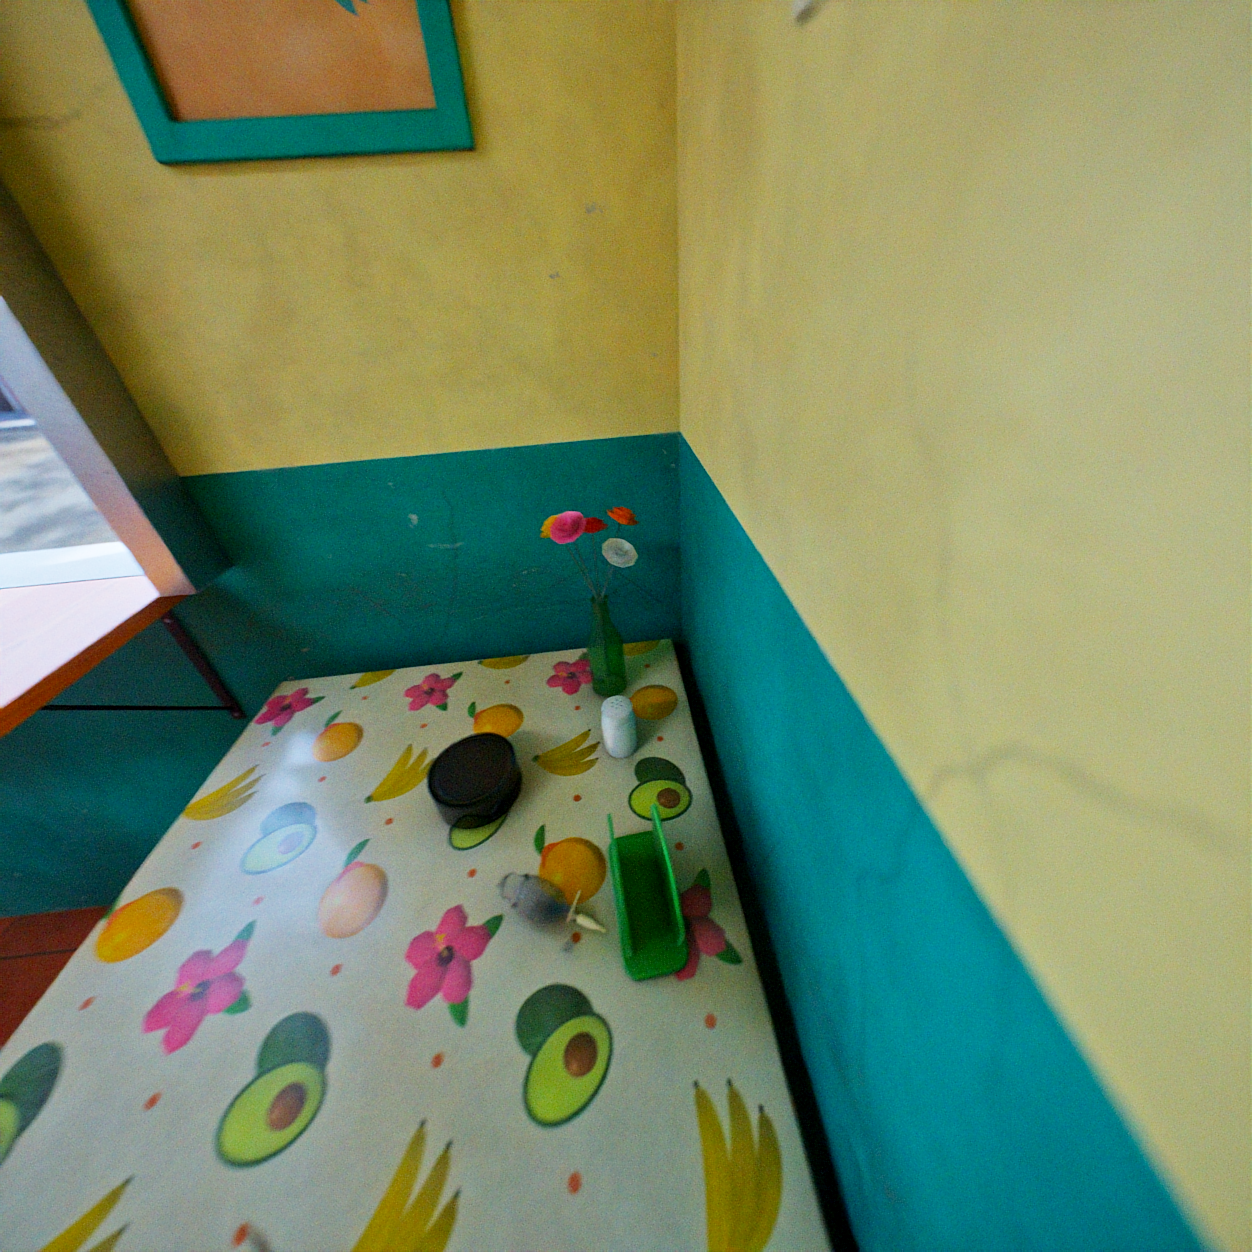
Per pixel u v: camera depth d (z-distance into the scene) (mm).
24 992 1108
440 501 742
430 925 488
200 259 562
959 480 159
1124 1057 122
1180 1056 109
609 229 576
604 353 648
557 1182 341
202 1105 388
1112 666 115
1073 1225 142
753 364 355
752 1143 351
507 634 888
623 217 571
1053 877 138
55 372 544
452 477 723
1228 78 85
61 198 525
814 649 293
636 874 510
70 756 968
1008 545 142
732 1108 366
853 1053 293
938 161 155
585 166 544
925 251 165
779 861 412
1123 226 104
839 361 230
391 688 794
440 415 675
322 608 828
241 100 493
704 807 576
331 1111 380
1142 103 98
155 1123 381
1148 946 113
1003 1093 166
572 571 826
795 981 399
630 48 497
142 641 836
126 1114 386
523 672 805
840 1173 336
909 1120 233
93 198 527
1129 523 108
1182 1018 107
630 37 493
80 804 1046
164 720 936
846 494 236
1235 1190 100
